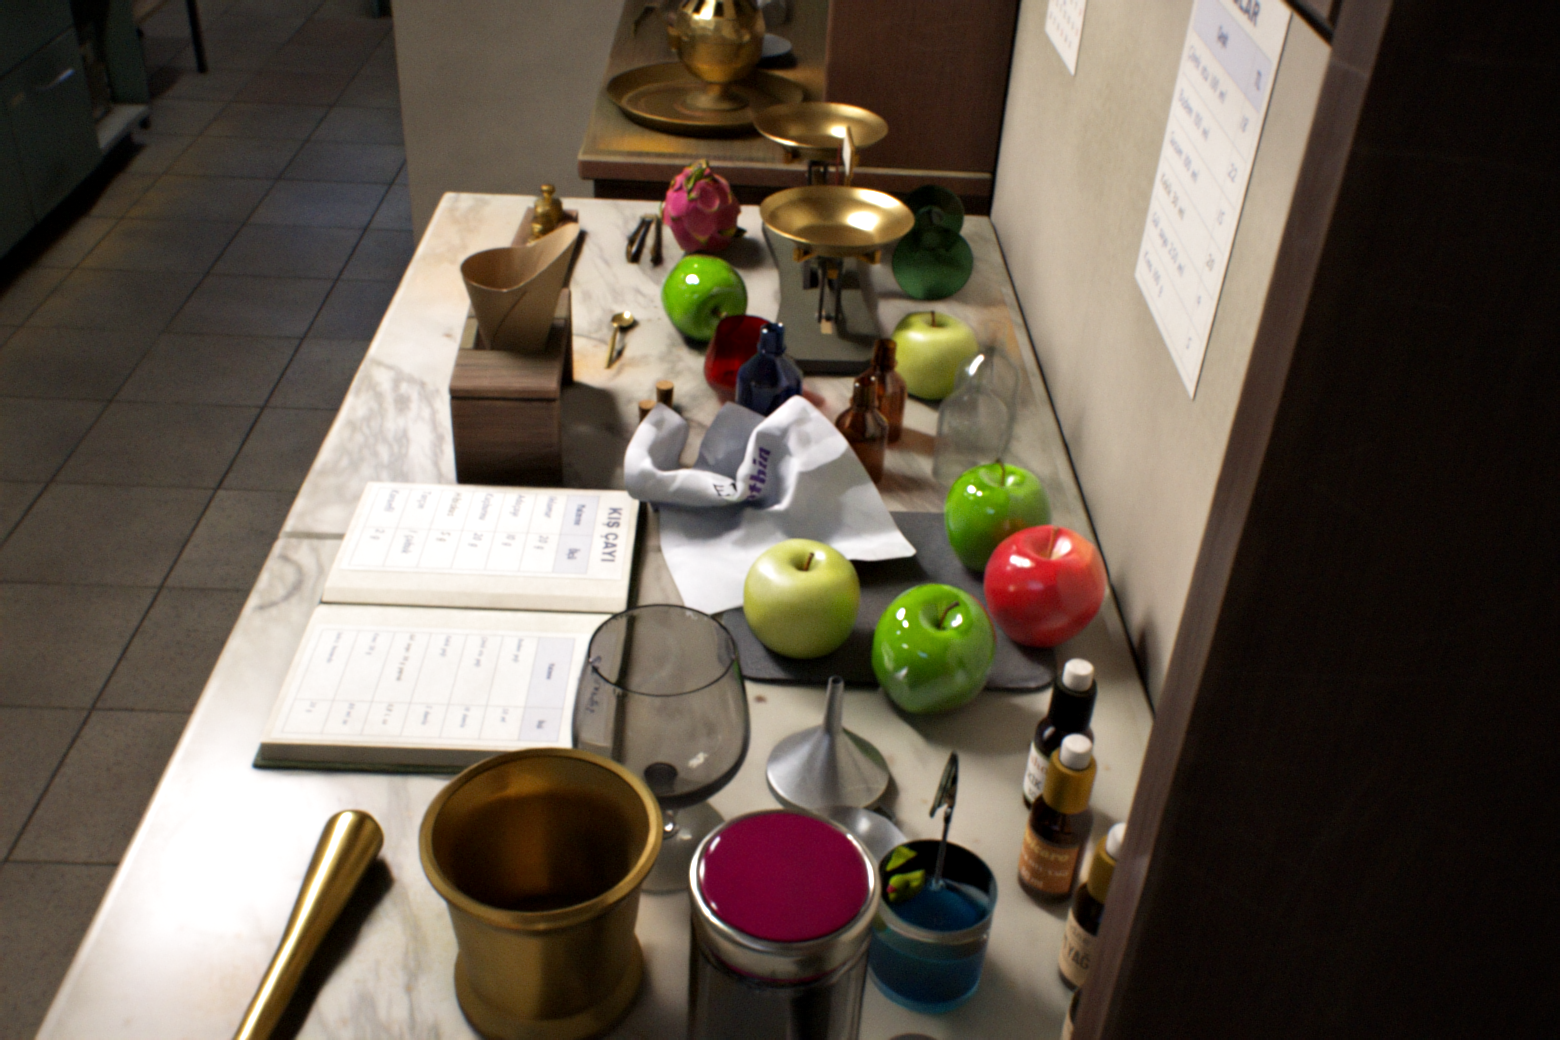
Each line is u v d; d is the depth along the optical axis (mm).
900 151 1579
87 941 742
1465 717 293
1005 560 943
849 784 835
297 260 3454
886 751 886
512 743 855
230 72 4570
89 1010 709
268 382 2967
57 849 1923
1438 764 301
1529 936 331
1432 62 219
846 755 837
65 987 719
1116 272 1078
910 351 1214
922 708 890
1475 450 258
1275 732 296
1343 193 232
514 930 638
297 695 880
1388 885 321
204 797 828
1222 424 834
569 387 1239
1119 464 1050
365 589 973
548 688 896
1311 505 265
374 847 777
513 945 654
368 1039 703
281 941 723
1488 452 258
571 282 1410
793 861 609
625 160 1582
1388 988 341
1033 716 919
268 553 2485
